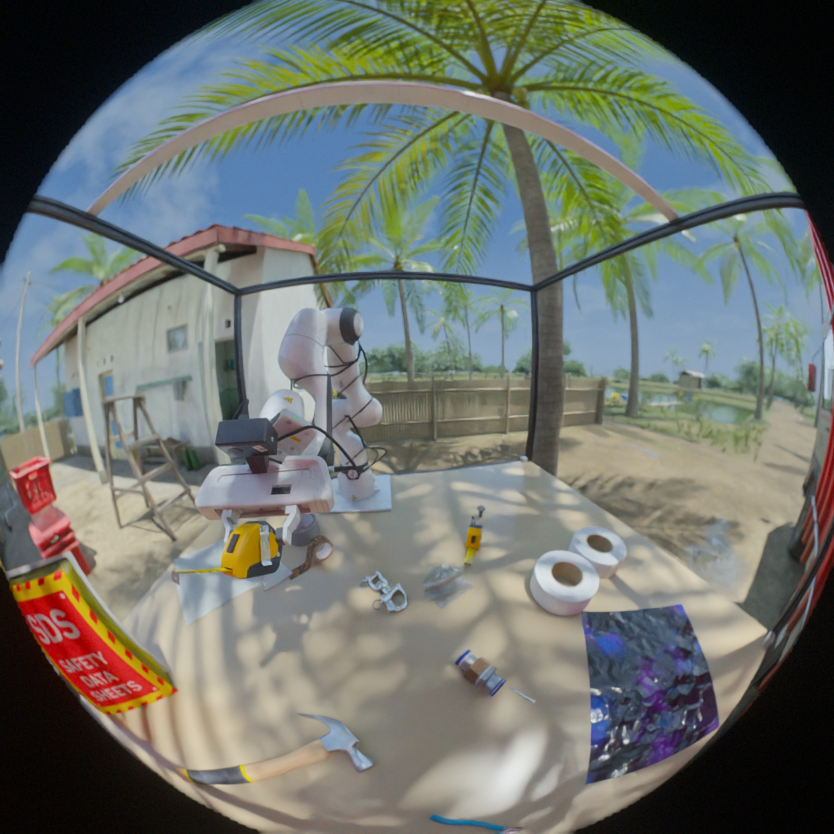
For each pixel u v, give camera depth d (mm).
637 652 166
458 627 331
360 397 744
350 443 777
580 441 3619
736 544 570
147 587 649
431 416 4143
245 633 261
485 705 174
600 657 194
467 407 4205
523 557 498
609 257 492
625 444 3216
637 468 2286
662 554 353
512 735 115
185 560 383
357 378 733
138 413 2421
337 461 3209
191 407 2637
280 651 248
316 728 127
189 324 2376
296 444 309
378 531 644
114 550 727
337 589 422
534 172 1330
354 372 715
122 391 2253
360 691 204
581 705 126
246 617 297
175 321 2305
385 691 208
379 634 319
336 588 424
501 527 634
